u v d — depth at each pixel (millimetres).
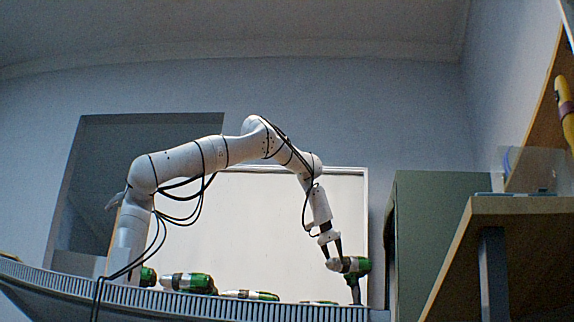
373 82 2895
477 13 2399
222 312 997
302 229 2278
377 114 2783
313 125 2797
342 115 2807
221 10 2912
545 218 641
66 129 3031
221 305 1008
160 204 2428
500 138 2054
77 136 3034
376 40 2950
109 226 5521
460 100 2765
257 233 2291
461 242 718
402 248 1763
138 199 1264
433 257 1729
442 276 842
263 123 1479
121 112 3026
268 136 1467
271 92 2945
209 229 2329
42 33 3122
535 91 1570
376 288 2311
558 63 1007
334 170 2371
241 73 3046
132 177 1217
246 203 2376
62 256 3235
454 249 754
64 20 3025
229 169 2461
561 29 924
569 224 650
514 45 1801
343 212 2291
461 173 1875
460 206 1809
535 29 1521
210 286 1551
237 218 2342
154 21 3017
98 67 3261
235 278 2201
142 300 1028
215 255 2268
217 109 2934
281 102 2901
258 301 999
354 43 2986
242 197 2393
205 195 2420
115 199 1432
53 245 2716
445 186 1857
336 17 2866
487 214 648
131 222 1176
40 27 3073
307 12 2863
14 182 2888
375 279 2333
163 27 3054
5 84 3401
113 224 5460
